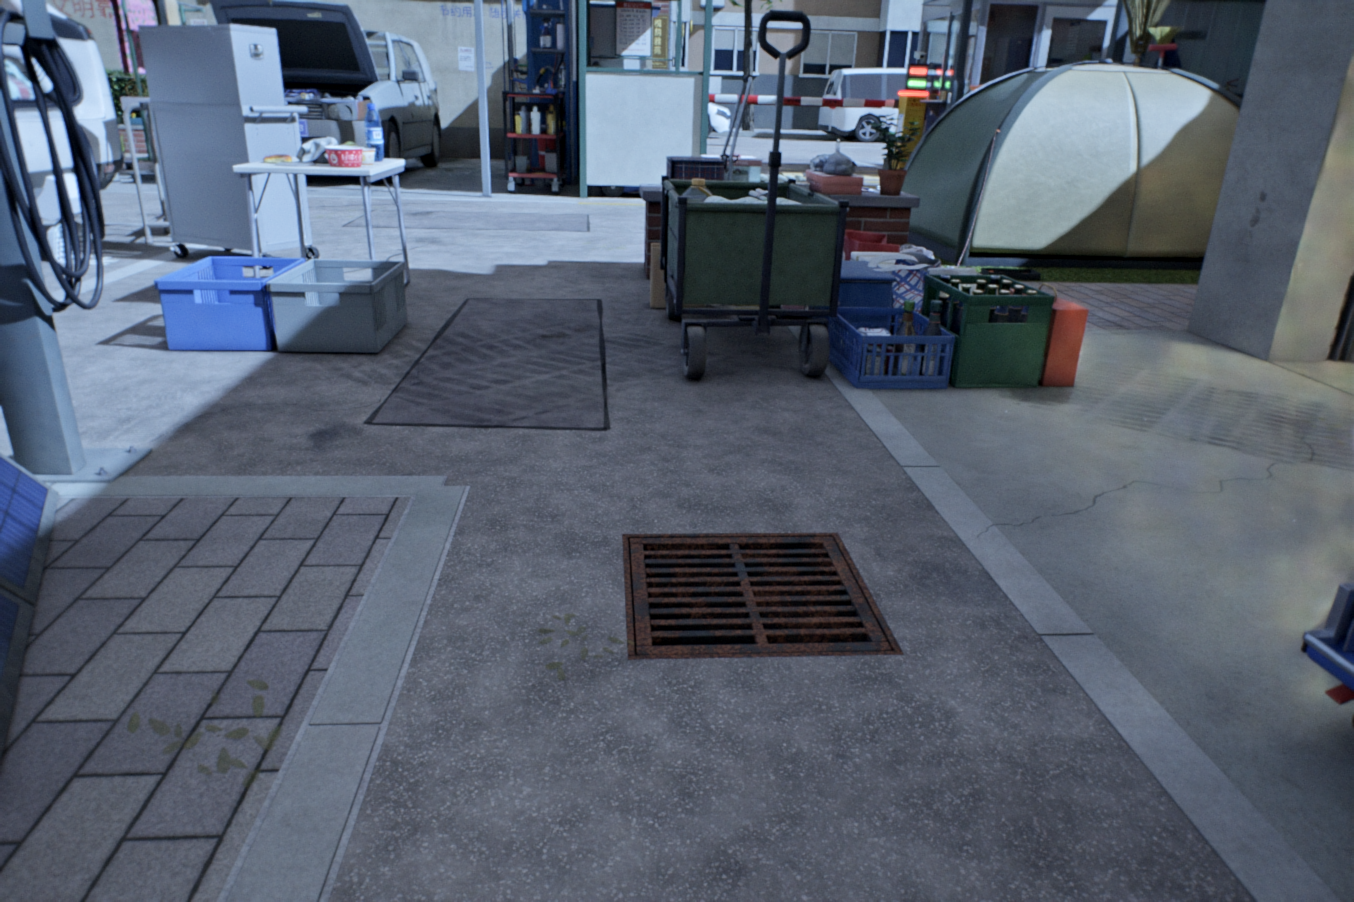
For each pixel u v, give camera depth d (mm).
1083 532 1927
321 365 2929
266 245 4443
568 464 2198
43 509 1818
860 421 2566
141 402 2534
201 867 1029
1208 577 1754
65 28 4847
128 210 6410
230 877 1017
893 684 1397
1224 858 1084
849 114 23066
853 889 1028
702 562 1755
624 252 5305
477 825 1101
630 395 2729
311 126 8030
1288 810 1167
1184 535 1928
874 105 12679
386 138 8537
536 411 2560
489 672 1394
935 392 2853
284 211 4509
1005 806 1158
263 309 3006
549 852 1065
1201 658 1490
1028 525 1951
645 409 2609
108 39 11982
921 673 1426
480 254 5083
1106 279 4907
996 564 1772
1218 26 9274
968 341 2845
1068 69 5215
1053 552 1834
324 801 1126
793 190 3434
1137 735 1294
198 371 2827
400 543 1779
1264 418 2704
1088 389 2935
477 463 2187
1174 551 1855
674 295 2911
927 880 1043
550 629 1512
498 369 2943
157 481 2025
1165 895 1033
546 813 1123
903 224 4515
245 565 1685
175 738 1232
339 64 8669
